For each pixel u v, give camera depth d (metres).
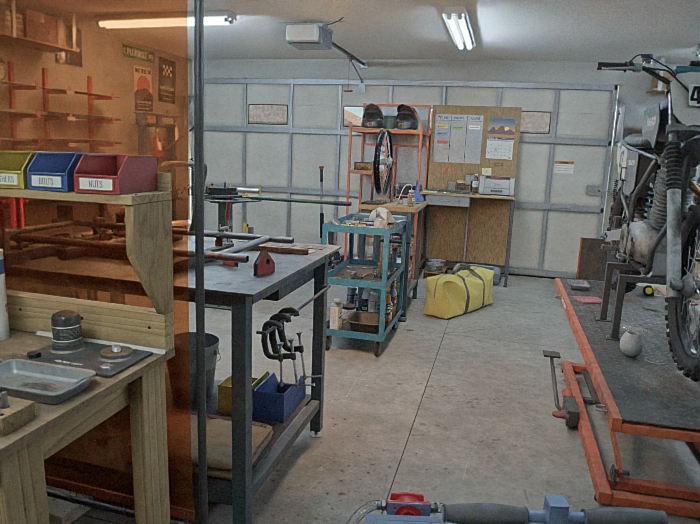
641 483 2.286
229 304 1.748
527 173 6.326
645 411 1.917
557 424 2.899
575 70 6.031
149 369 1.225
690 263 2.339
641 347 2.428
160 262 1.232
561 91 6.089
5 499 0.888
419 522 1.792
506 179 6.034
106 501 2.111
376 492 2.258
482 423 2.884
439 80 6.390
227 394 2.435
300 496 2.210
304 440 2.644
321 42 4.605
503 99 6.254
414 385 3.329
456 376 3.489
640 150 2.980
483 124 6.216
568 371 3.468
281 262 2.152
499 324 4.610
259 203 7.198
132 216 1.125
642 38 4.703
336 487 2.281
